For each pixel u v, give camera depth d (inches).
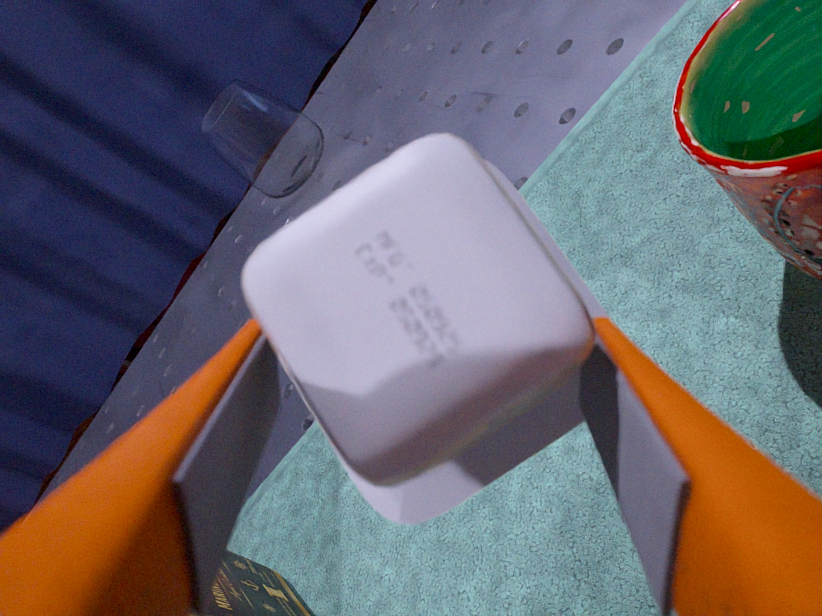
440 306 3.67
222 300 27.75
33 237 29.55
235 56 30.65
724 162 7.55
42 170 29.35
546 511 11.23
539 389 3.72
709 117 8.85
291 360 3.82
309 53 32.90
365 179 3.91
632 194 13.37
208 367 3.91
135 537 2.62
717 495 2.74
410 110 23.39
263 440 4.33
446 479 5.38
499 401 3.65
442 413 3.62
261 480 18.62
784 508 2.59
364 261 3.76
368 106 26.44
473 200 3.76
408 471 3.72
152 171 31.24
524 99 18.33
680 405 3.39
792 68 9.23
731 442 3.05
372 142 24.44
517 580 10.99
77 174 29.45
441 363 3.63
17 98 28.23
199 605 3.16
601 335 4.38
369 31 30.89
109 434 29.86
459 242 3.71
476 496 12.49
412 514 5.45
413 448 3.64
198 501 3.11
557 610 10.23
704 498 2.78
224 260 30.03
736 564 2.48
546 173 15.73
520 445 5.40
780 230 8.16
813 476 8.59
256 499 18.02
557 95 17.27
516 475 12.05
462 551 12.11
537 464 11.84
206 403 3.52
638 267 12.35
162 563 2.79
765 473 2.82
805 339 9.51
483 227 3.72
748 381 9.81
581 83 16.76
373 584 13.32
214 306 28.09
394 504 5.46
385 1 31.32
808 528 2.48
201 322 28.29
